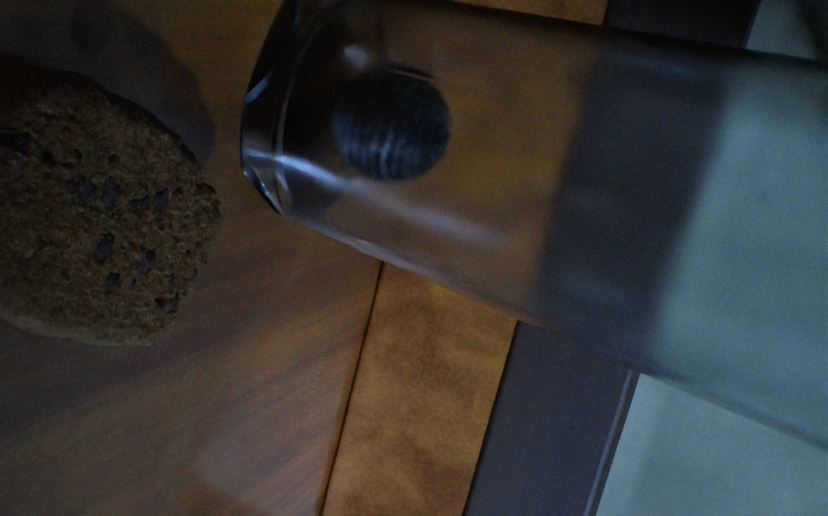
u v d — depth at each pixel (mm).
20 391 213
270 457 347
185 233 223
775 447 363
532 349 369
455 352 381
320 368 364
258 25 253
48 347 216
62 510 241
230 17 240
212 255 267
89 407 237
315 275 334
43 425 224
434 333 383
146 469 271
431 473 392
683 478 376
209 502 314
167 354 262
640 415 378
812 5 338
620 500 385
